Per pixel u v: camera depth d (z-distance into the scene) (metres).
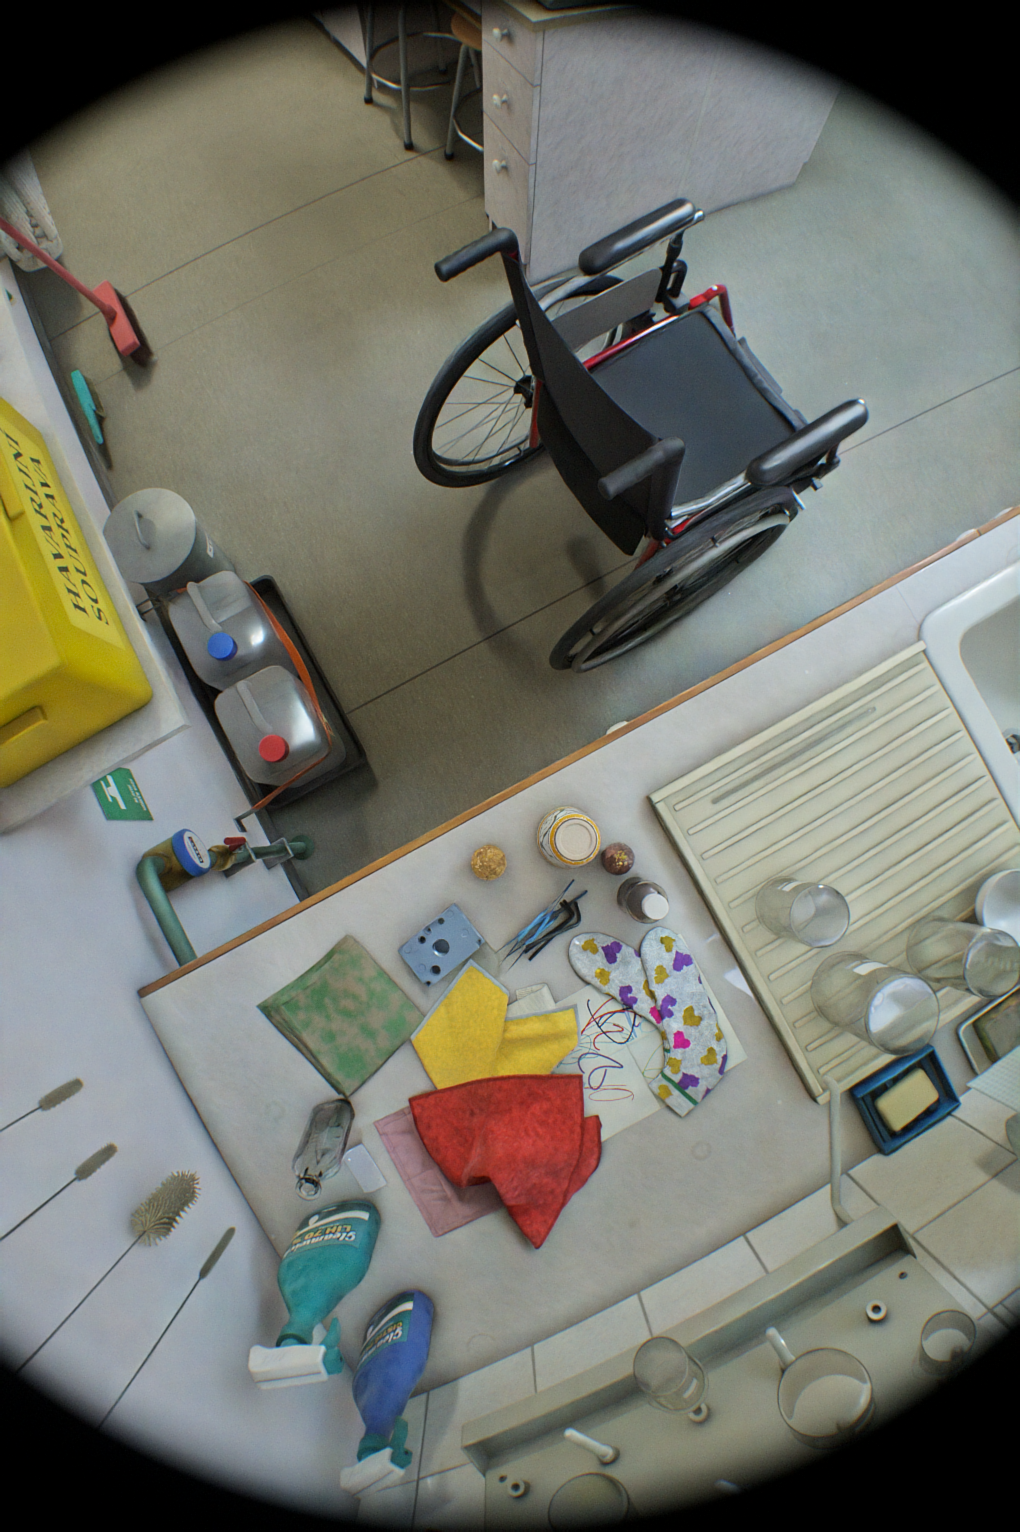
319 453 1.786
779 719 0.844
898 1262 0.598
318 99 1.911
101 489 1.722
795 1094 0.801
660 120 1.424
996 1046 0.768
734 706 0.846
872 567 1.744
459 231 1.849
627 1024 0.811
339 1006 0.811
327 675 1.730
